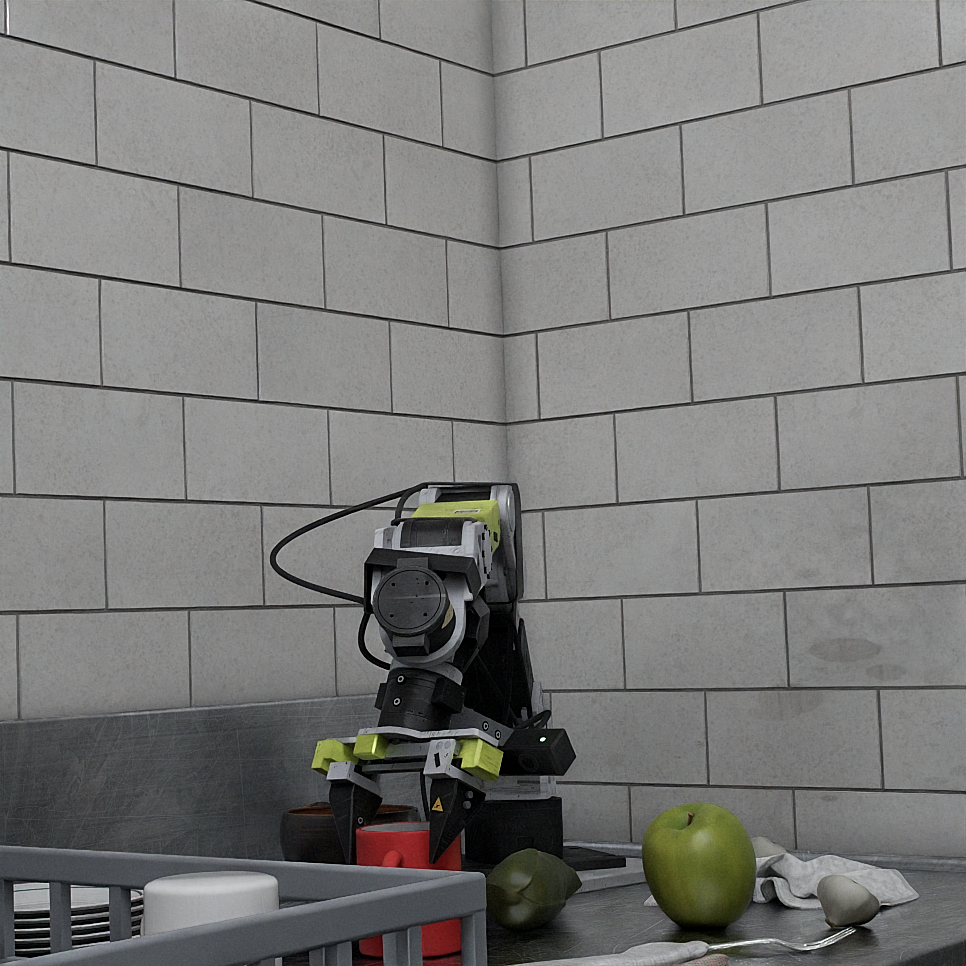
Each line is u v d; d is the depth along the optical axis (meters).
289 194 2.037
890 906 1.693
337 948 1.096
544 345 2.263
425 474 2.174
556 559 2.243
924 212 1.984
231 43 1.986
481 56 2.306
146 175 1.885
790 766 2.055
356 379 2.097
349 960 1.102
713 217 2.133
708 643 2.119
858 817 2.006
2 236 1.747
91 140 1.835
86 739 1.765
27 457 1.752
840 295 2.038
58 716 1.751
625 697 2.181
